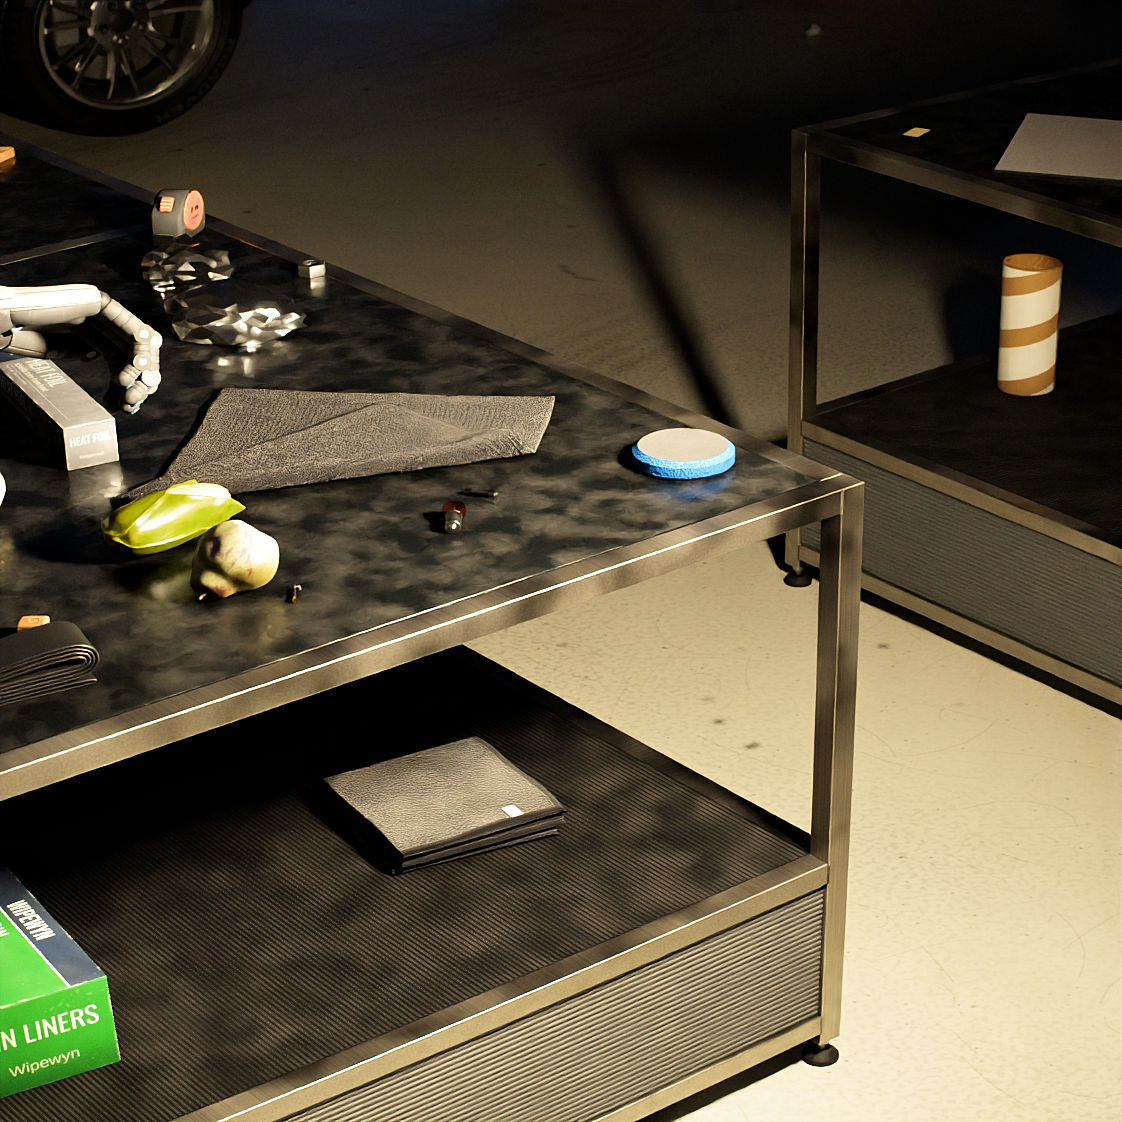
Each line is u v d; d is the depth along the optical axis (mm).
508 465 2701
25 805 3003
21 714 2236
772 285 5432
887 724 3749
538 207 5931
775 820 2949
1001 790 3575
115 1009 2629
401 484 2663
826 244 5667
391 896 2821
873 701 3812
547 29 7444
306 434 2761
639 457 2673
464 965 2698
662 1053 2833
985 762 3645
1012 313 4022
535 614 2445
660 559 2516
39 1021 2475
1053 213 3457
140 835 2941
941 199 5949
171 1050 2566
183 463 2710
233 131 6555
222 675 2297
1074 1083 2966
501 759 3010
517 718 3175
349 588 2449
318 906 2803
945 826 3493
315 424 2801
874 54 7143
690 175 6135
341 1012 2624
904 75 6939
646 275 5499
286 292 3192
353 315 3113
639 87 6852
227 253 3219
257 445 2736
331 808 2991
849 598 2706
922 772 3624
